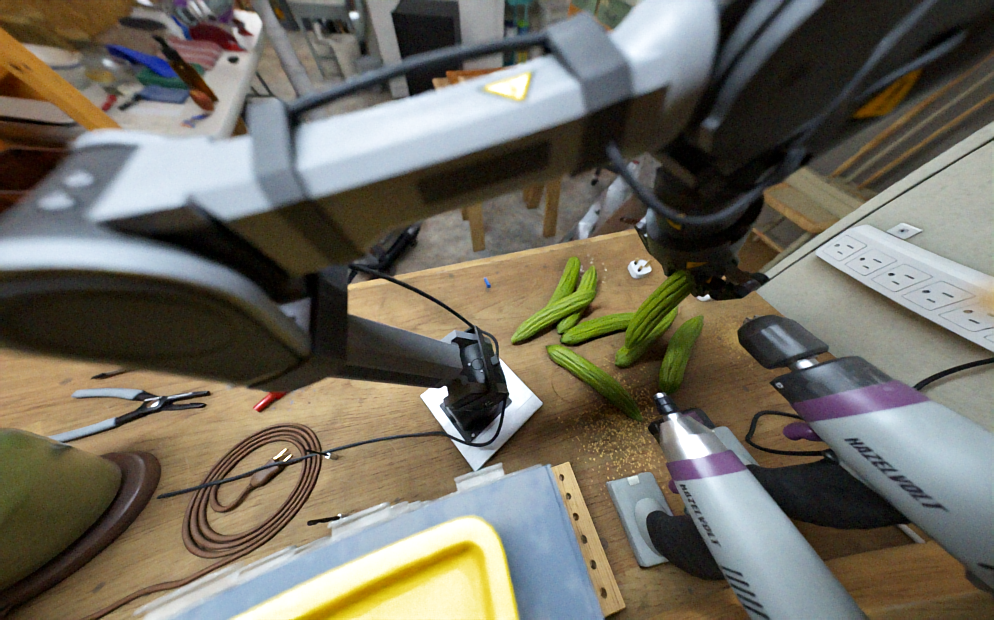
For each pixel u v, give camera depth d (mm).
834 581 213
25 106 1243
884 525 261
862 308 528
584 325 531
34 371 510
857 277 502
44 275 91
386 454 430
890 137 1624
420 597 165
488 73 1828
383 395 481
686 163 170
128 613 356
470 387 296
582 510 368
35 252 90
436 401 467
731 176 172
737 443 387
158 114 1345
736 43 116
